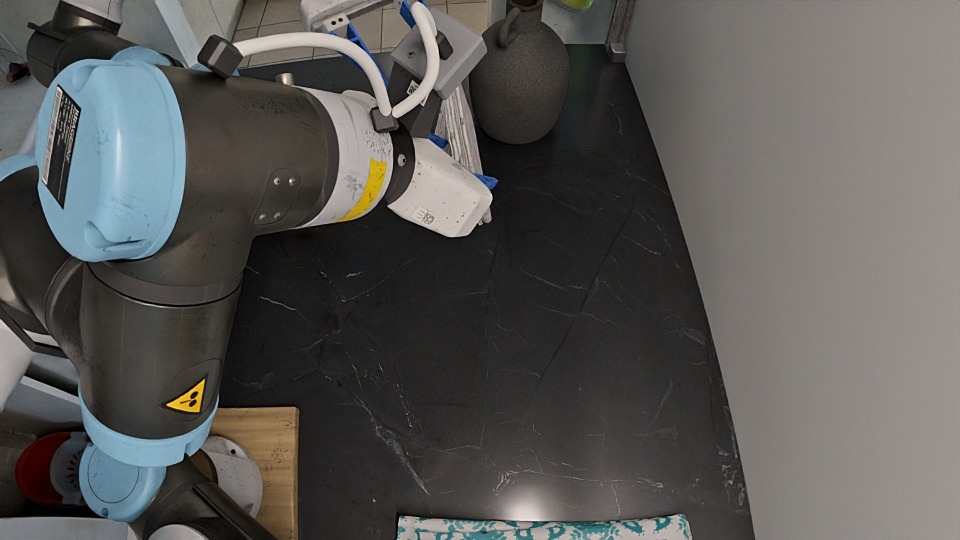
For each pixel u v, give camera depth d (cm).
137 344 15.2
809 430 44.8
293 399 61.6
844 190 38.6
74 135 11.2
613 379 63.8
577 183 78.0
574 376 63.9
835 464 40.3
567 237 73.5
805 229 44.9
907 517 30.7
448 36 23.9
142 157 11.5
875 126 33.7
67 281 16.6
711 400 62.5
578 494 57.1
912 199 30.7
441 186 26.8
